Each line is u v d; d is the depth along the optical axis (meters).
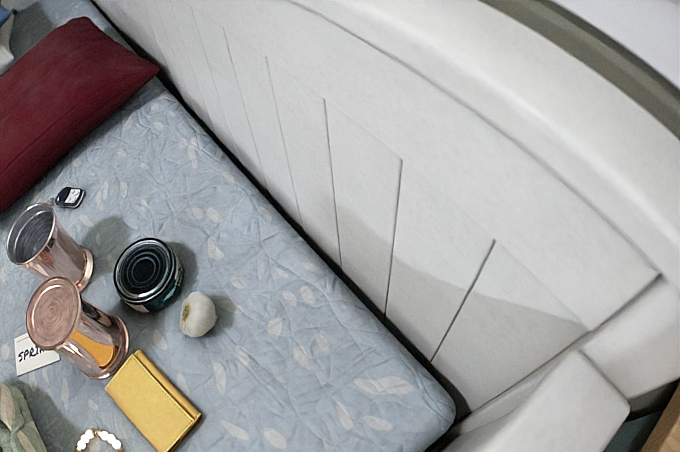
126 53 0.601
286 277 0.478
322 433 0.394
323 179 0.393
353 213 0.385
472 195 0.217
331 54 0.239
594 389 0.182
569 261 0.182
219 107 0.532
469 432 0.436
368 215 0.360
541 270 0.204
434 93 0.191
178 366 0.430
